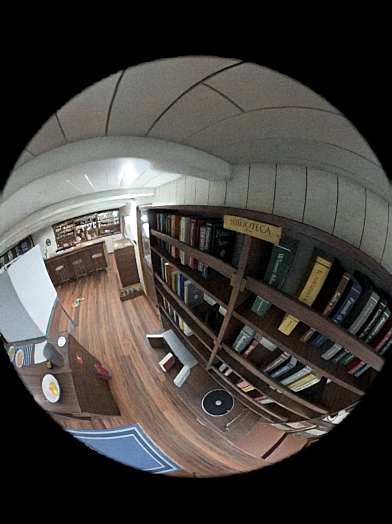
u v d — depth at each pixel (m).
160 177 0.639
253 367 0.297
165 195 0.881
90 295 2.370
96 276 3.157
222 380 0.521
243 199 0.415
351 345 0.061
